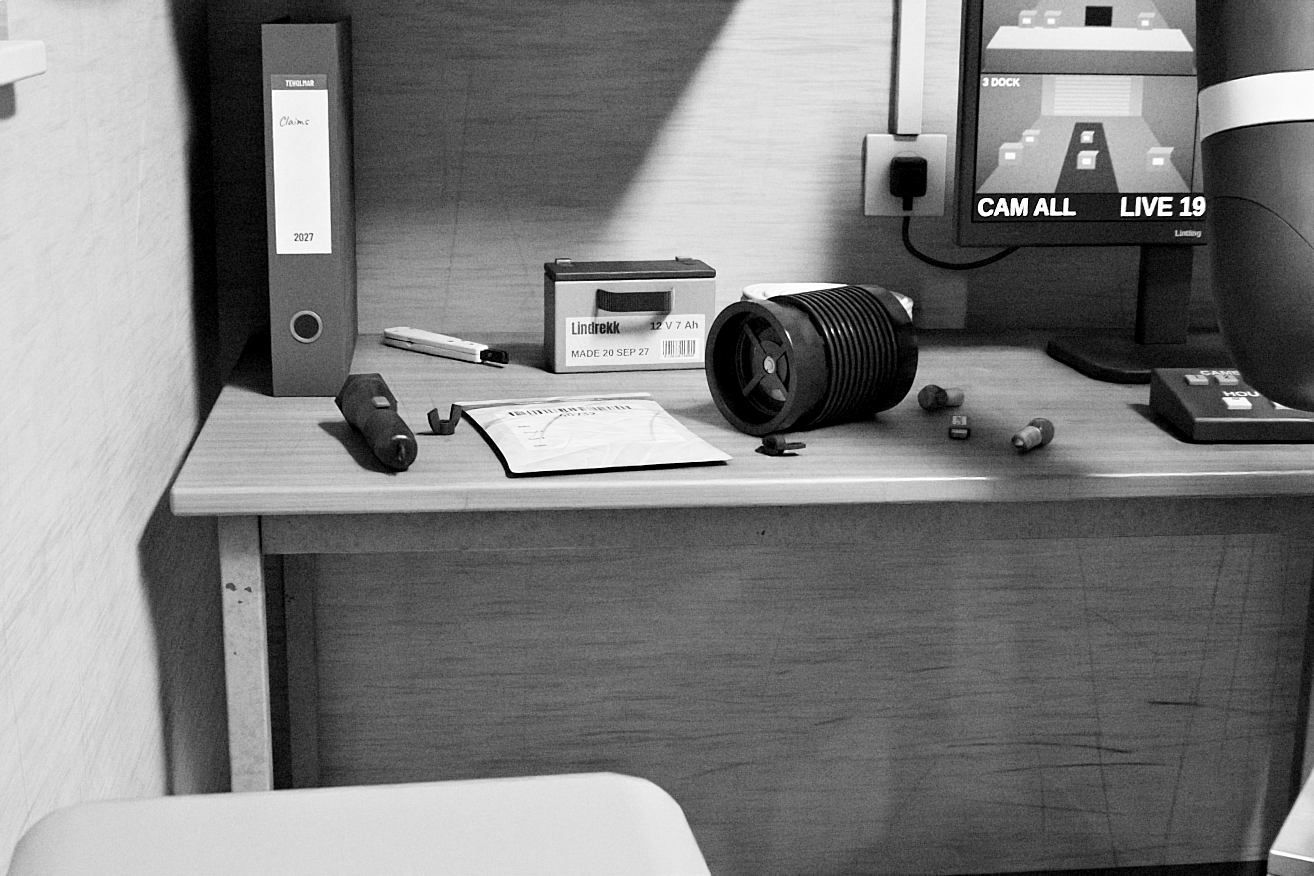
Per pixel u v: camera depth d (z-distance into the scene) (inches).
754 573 82.31
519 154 77.06
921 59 77.10
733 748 84.16
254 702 57.87
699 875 17.54
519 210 77.60
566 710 82.96
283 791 19.06
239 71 75.19
